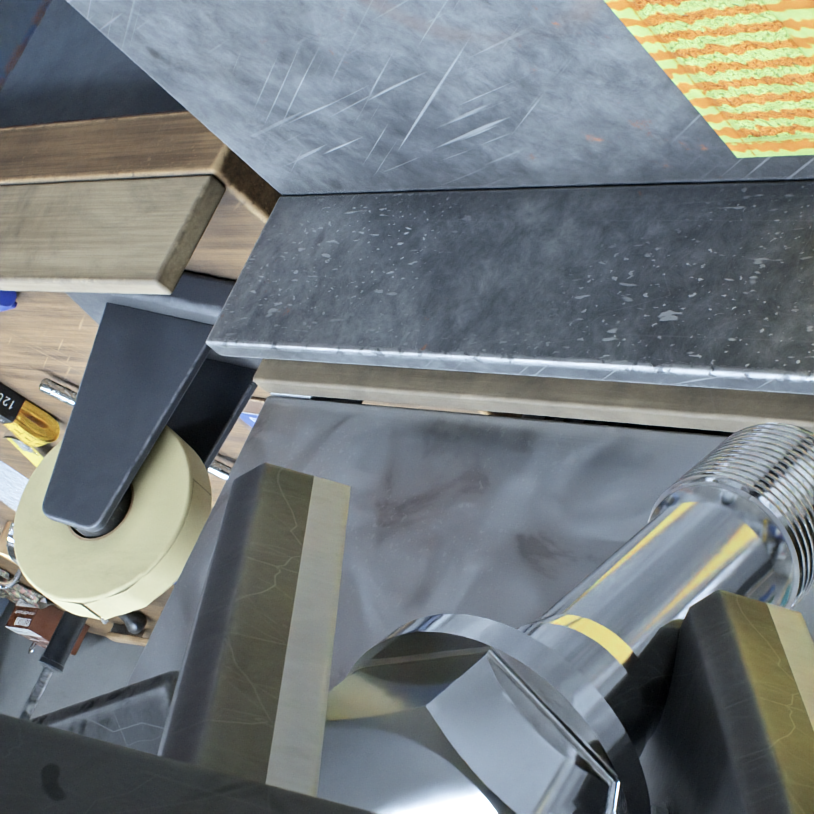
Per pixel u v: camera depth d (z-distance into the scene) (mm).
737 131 630
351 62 708
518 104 684
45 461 1009
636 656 147
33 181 968
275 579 128
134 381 988
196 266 980
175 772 85
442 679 131
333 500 144
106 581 955
